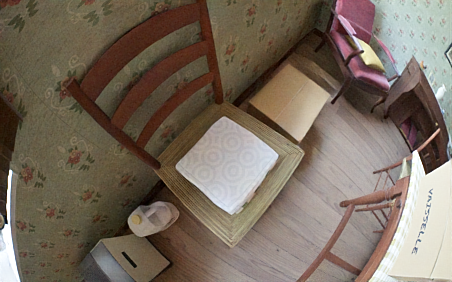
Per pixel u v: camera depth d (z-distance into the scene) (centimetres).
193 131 64.7
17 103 7.0
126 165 58.5
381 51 100.1
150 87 39.6
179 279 79.8
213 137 58.7
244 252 88.1
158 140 68.3
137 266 53.5
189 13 31.6
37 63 9.0
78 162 34.9
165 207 78.6
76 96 21.3
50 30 7.3
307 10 97.4
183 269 82.9
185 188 57.7
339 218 93.0
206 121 66.4
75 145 31.5
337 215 93.9
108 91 33.3
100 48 23.3
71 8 8.5
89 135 35.0
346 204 87.8
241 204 51.6
